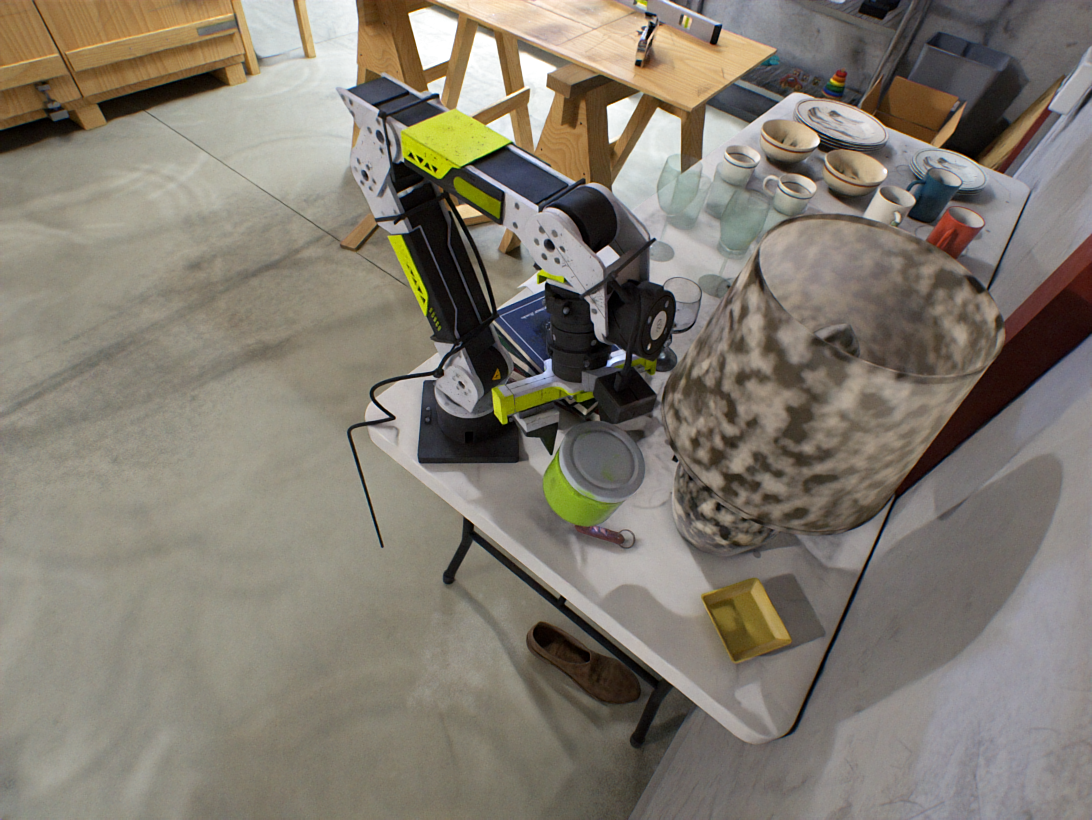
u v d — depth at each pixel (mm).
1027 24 2633
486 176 493
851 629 697
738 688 672
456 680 1324
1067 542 409
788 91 3088
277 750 1204
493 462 820
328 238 2227
